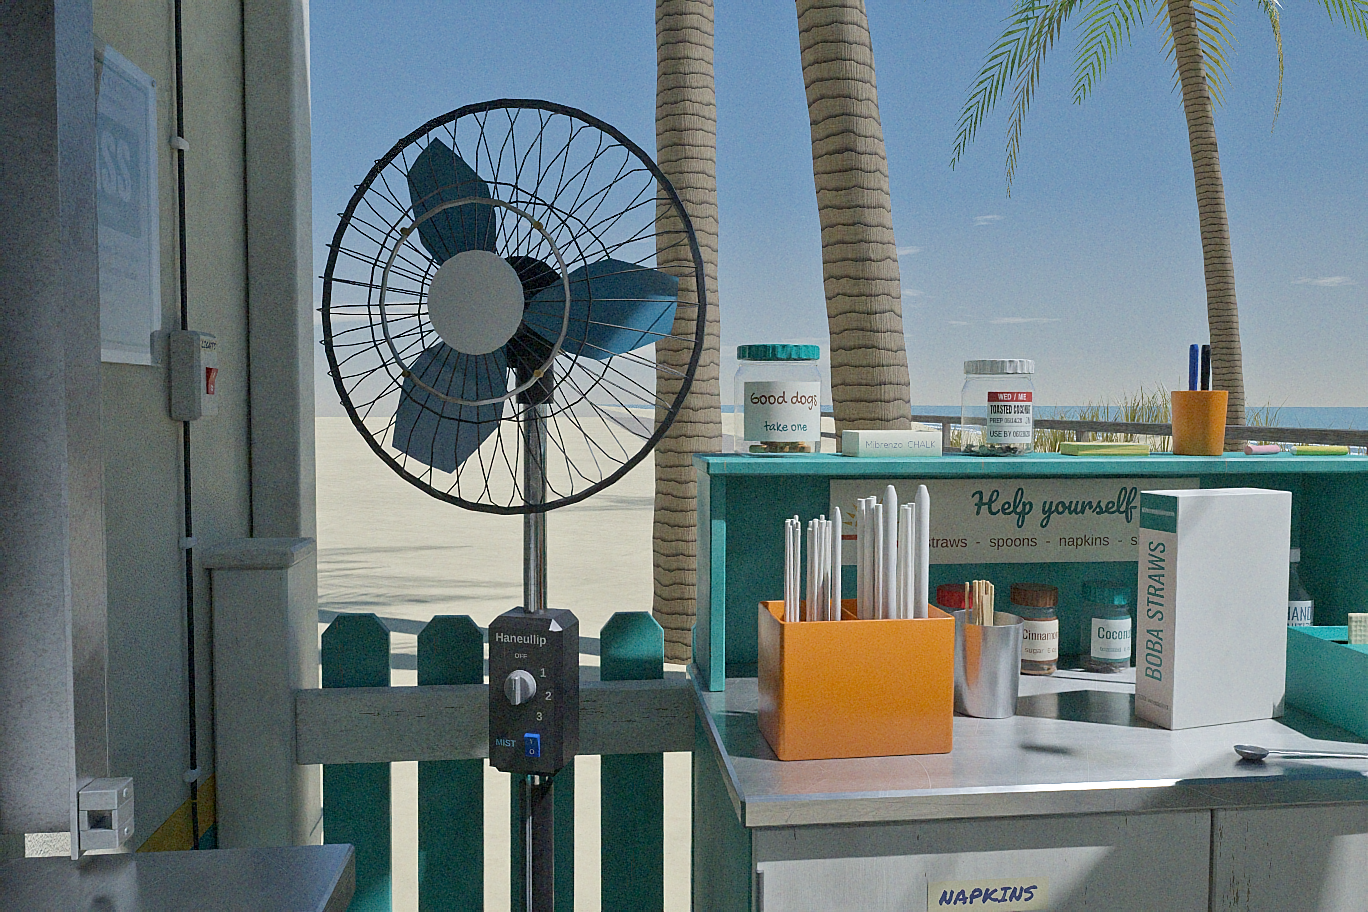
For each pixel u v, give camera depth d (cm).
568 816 131.5
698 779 121.2
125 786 73.4
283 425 133.9
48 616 75.3
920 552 92.8
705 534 114.9
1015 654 102.6
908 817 83.5
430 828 129.6
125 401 97.9
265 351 133.2
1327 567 126.8
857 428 400.0
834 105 391.7
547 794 112.3
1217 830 87.7
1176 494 99.1
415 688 127.0
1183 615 98.9
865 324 395.3
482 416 104.7
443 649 128.7
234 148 129.0
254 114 131.6
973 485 125.7
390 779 129.4
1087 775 87.1
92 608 73.9
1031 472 113.1
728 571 123.3
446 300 96.5
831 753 90.7
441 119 103.6
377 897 129.3
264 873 70.5
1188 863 87.5
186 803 112.6
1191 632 99.3
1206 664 100.1
